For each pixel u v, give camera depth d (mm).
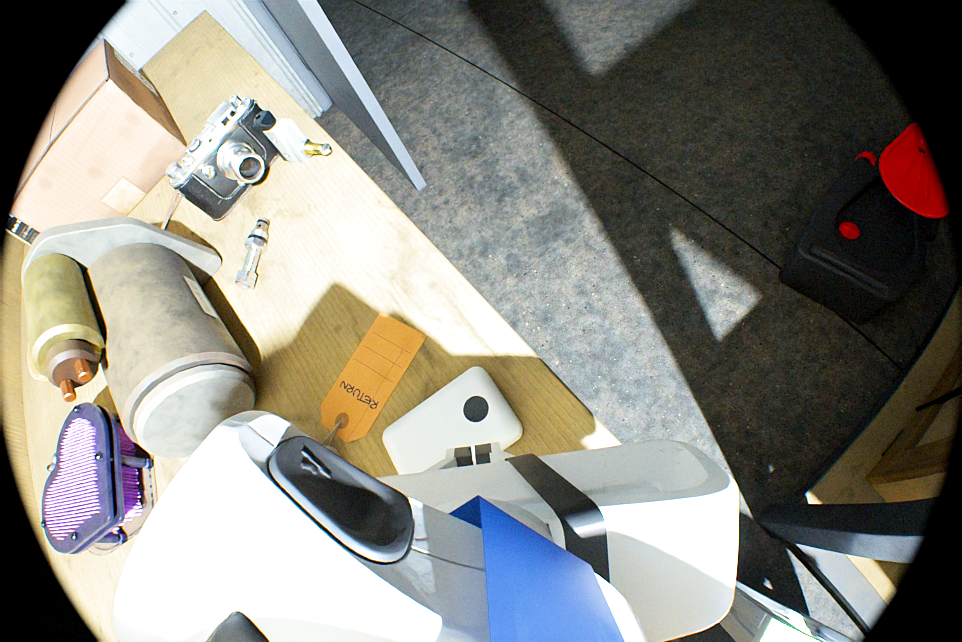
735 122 1334
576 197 1403
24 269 310
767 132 1289
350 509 77
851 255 952
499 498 161
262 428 81
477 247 1444
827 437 964
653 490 155
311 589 64
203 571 68
